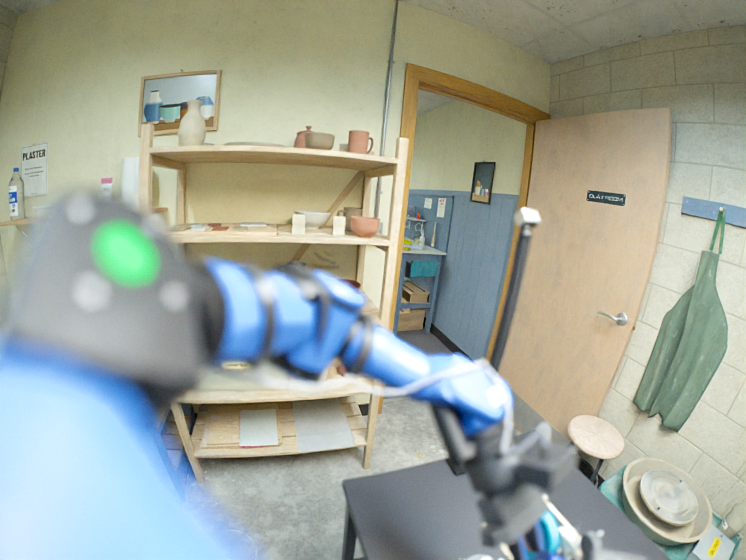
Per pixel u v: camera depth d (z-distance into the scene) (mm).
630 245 1095
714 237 732
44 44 651
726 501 528
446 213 2911
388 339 397
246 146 846
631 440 1100
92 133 946
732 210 652
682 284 921
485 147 2280
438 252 2956
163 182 1150
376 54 1229
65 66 760
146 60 921
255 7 986
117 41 826
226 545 53
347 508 654
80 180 994
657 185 924
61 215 89
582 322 1379
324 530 1086
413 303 3093
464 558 452
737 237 652
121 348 94
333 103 1264
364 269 1584
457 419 380
